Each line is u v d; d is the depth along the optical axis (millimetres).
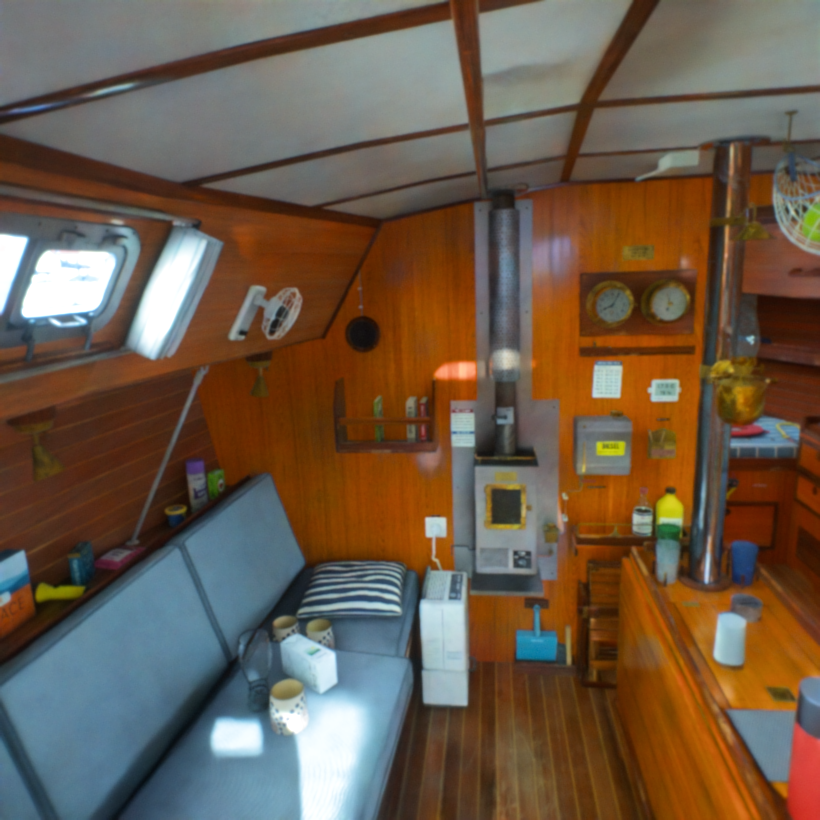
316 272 2107
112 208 1076
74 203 979
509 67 897
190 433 2511
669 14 768
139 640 1654
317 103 939
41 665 1378
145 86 741
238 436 2618
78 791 1369
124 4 560
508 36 776
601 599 2441
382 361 2470
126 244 1229
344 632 2183
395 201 2024
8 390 1137
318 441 2578
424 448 2359
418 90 945
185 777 1409
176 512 2214
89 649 1499
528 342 2368
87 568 1833
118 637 1594
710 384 1584
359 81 866
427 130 1205
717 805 1209
